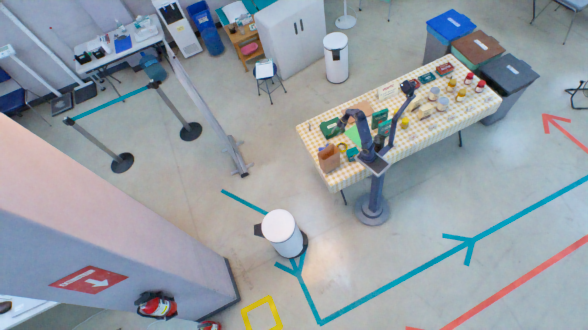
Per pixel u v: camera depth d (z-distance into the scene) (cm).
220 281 274.9
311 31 412.3
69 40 448.0
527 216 307.6
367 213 320.8
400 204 332.0
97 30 453.5
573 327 259.0
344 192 348.0
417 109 298.9
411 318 278.8
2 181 104.8
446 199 327.6
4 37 412.8
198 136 416.9
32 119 482.5
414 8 482.9
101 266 150.4
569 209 305.2
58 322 322.1
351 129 297.2
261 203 355.9
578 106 359.2
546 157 334.6
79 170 149.9
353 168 277.5
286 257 319.7
